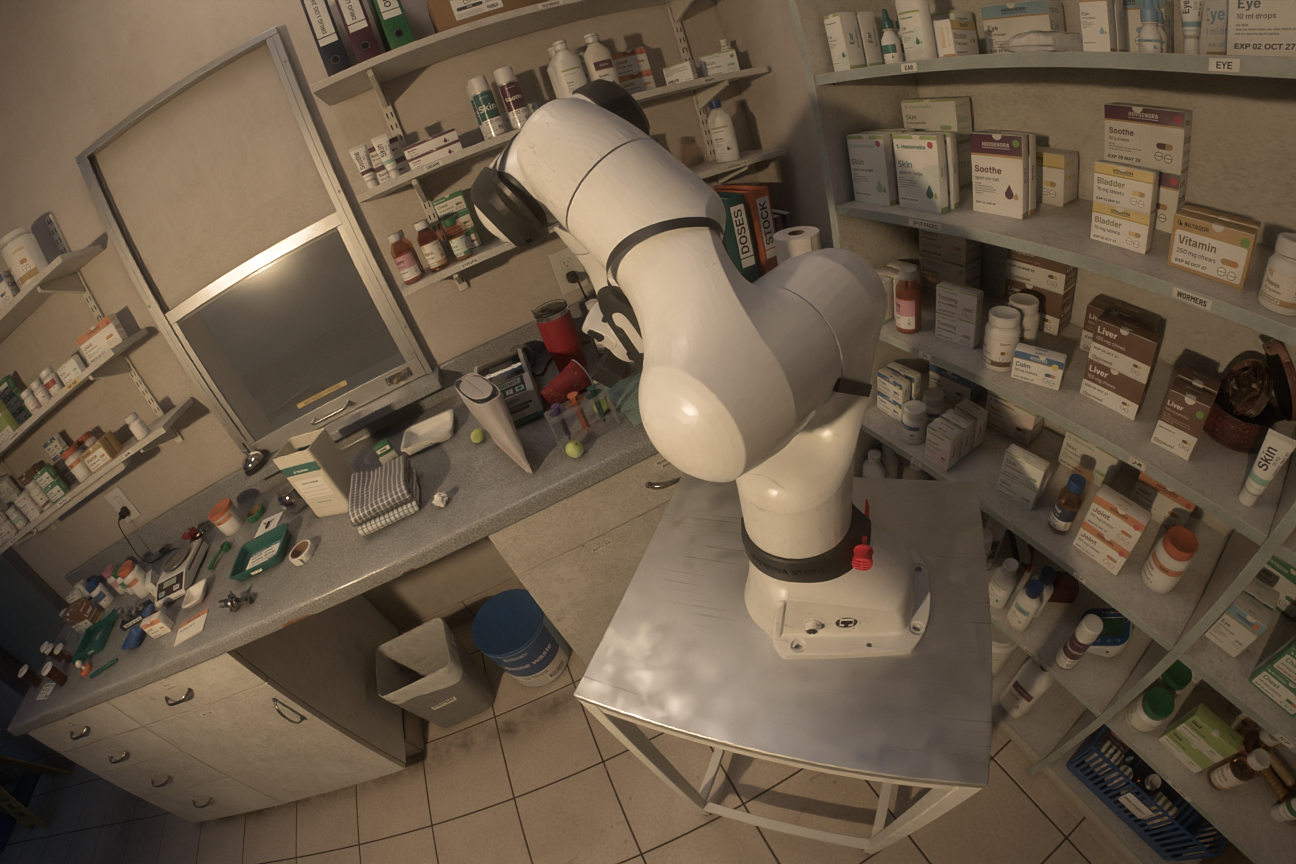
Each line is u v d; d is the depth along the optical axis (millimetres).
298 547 913
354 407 1247
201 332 1079
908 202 674
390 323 1194
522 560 949
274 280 2243
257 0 721
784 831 801
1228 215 264
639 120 450
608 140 338
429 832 1057
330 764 1041
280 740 936
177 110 756
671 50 1152
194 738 831
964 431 794
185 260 920
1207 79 269
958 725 338
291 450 983
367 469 1141
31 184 620
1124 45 287
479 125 1002
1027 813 668
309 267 2298
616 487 954
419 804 1141
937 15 547
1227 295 259
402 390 1247
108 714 698
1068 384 560
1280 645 272
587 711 1326
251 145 882
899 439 944
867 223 833
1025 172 497
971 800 763
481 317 1308
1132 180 342
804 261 349
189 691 765
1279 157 228
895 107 742
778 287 322
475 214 1181
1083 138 493
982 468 800
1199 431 345
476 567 1674
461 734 1340
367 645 1378
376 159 976
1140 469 413
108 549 1063
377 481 939
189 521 1164
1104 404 499
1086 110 463
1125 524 482
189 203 869
